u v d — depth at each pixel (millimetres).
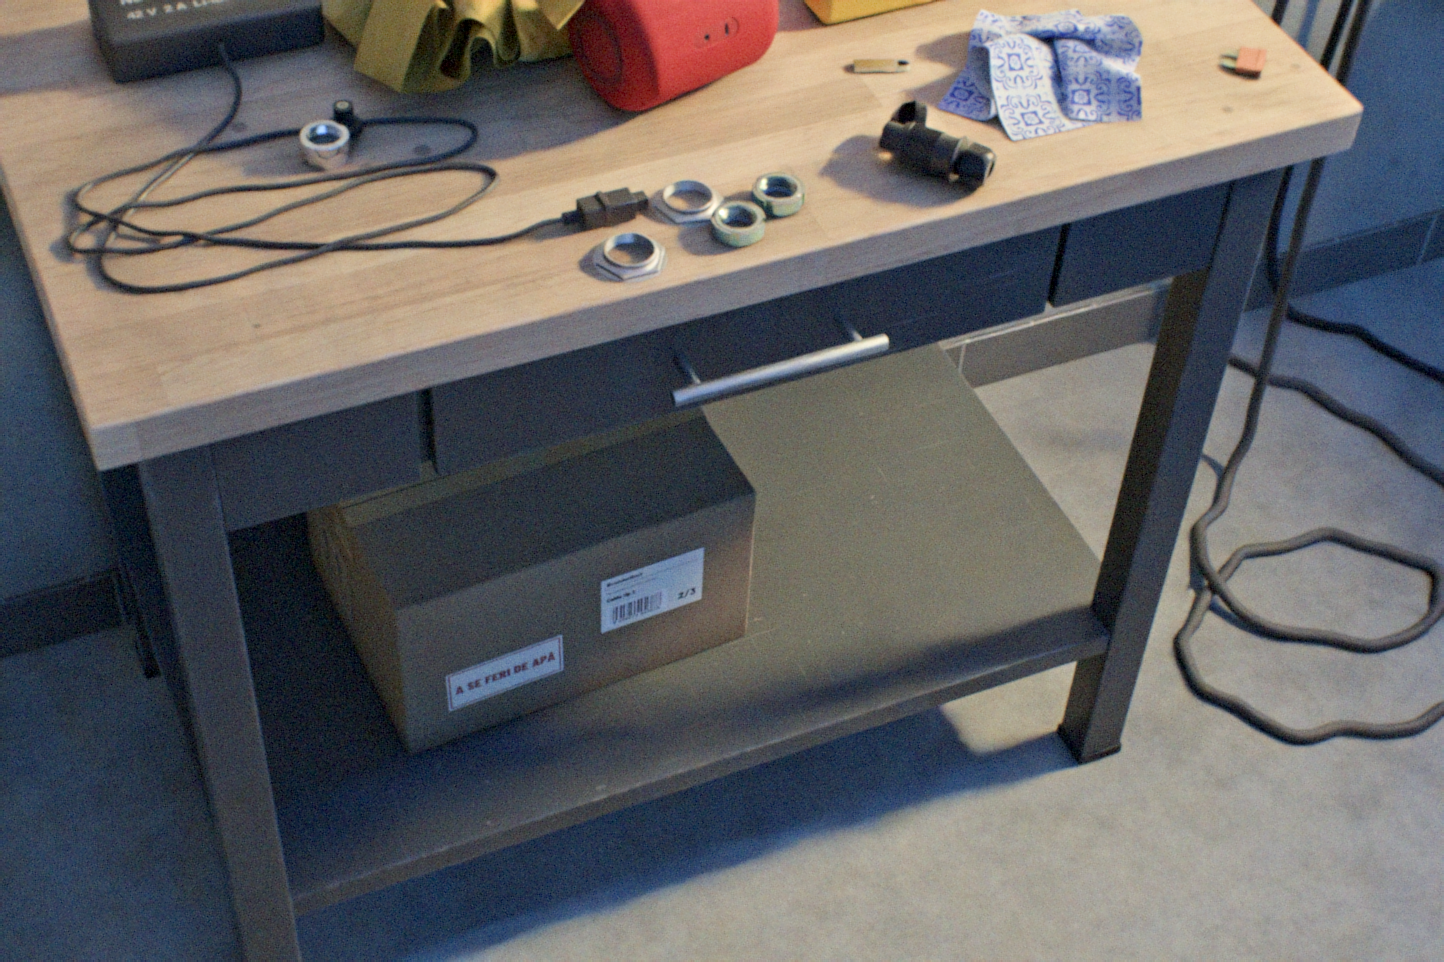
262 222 1500
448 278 1466
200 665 1588
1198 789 2204
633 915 2076
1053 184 1560
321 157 1533
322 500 1527
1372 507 2490
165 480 1450
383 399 1484
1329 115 1629
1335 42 2405
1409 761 2239
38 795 2150
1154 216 1679
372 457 1518
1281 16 2315
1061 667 2308
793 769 2202
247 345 1412
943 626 2080
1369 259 2744
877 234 1518
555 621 1913
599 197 1502
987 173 1549
